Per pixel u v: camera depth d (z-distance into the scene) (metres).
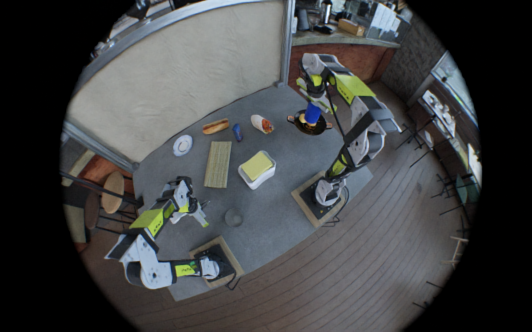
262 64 0.732
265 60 0.712
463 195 0.794
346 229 1.214
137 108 0.470
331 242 1.173
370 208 1.282
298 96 0.879
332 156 0.710
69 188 1.238
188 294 0.433
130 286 0.825
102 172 0.670
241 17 0.412
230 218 0.566
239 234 0.569
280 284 1.026
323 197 0.499
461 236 0.907
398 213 1.232
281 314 0.885
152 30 0.241
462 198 0.780
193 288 0.451
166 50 0.364
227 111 0.828
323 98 0.457
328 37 0.871
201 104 0.733
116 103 0.361
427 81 1.324
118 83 0.314
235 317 0.858
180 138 0.742
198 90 0.647
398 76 1.839
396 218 1.212
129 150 0.583
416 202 1.263
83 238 0.824
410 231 1.125
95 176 0.625
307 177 0.668
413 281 0.844
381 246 1.107
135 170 0.672
